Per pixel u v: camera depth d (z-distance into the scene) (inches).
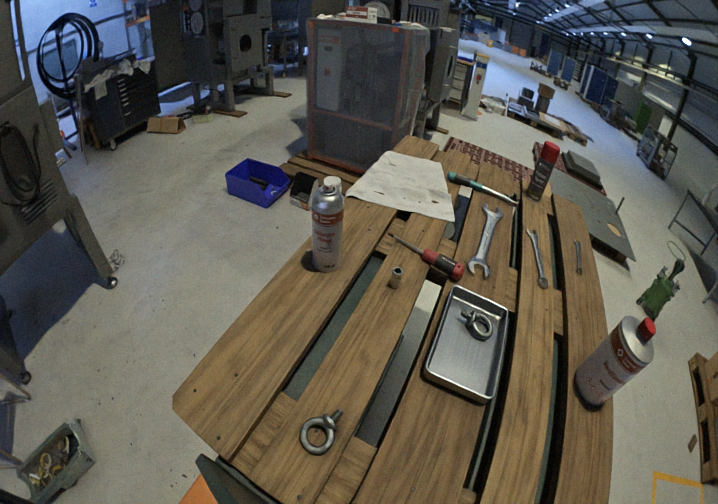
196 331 62.72
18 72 25.37
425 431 16.24
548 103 204.71
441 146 140.02
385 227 29.19
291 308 22.02
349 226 28.92
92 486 34.06
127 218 89.21
